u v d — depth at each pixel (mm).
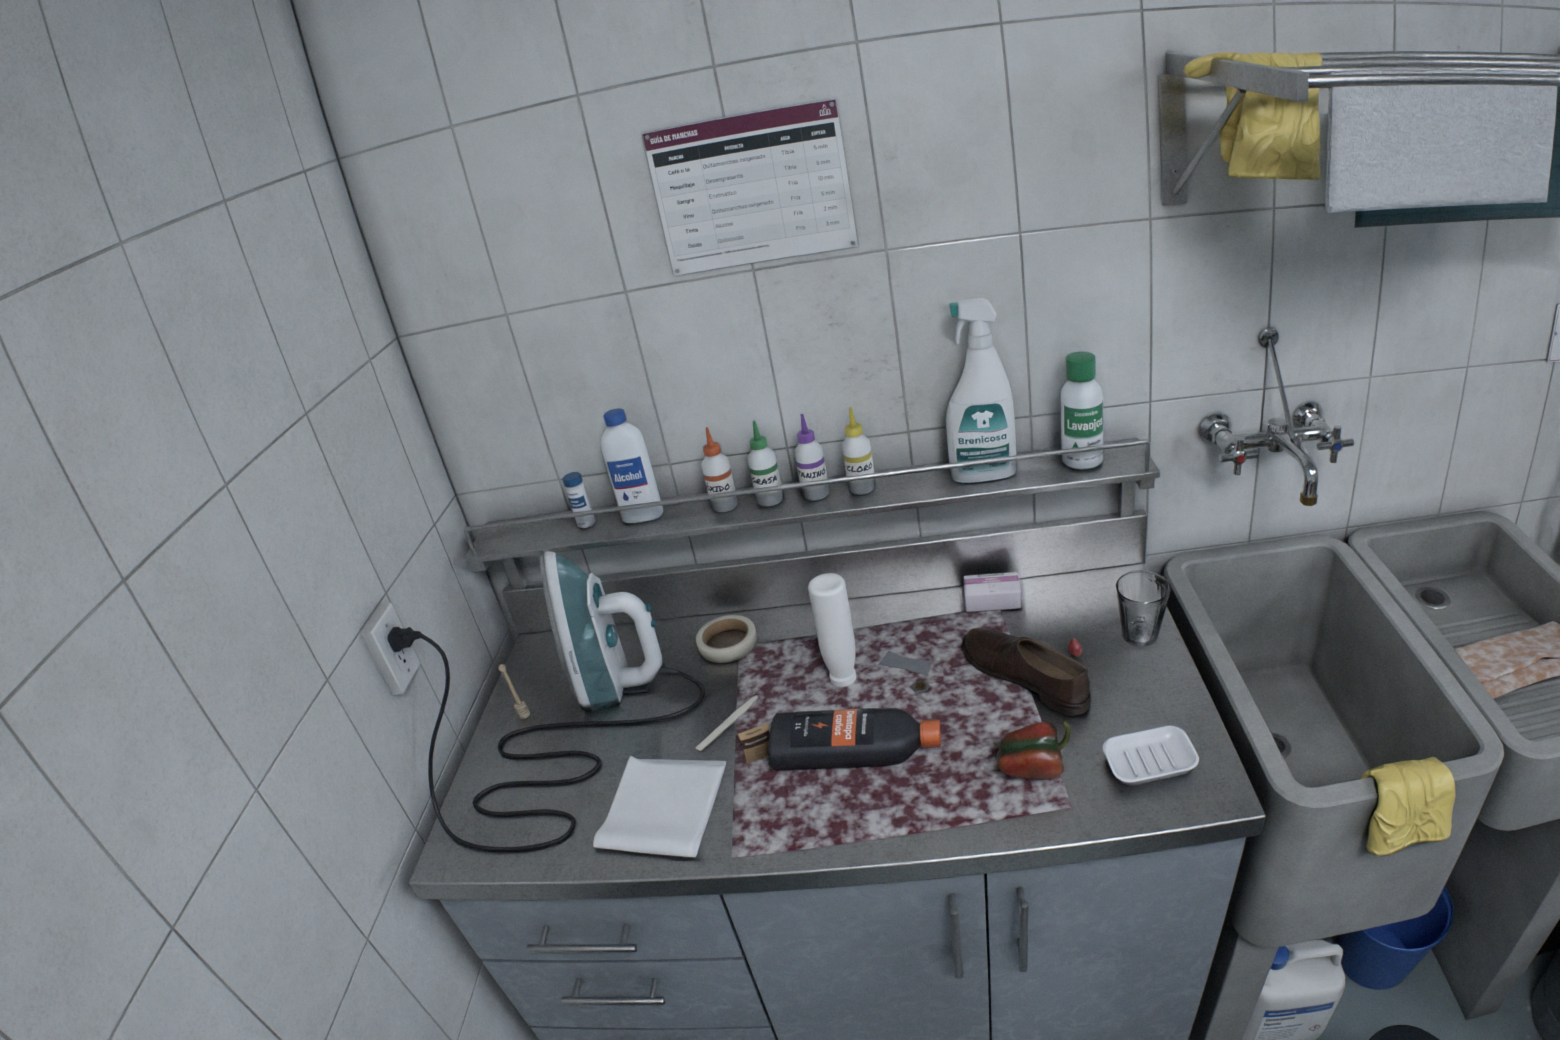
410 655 1276
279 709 990
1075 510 1488
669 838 1147
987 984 1264
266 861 916
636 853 1155
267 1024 852
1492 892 1365
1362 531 1463
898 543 1520
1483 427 1360
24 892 592
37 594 664
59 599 689
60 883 632
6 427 644
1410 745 1212
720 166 1219
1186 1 1064
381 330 1326
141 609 794
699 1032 1376
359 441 1240
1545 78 736
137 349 816
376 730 1190
